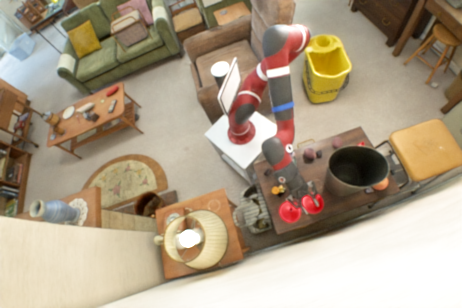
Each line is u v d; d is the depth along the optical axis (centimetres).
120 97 203.2
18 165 245.3
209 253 80.0
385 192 105.0
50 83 332.8
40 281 50.9
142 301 58.2
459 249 17.1
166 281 113.5
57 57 366.1
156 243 110.4
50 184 237.7
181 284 81.5
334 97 190.6
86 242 72.7
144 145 225.9
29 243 52.4
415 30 189.0
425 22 180.9
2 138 254.0
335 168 106.2
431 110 168.2
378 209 149.8
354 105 188.1
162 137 224.4
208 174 194.5
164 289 78.4
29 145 279.5
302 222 109.4
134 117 227.0
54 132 208.5
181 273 109.1
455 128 143.8
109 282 75.6
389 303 14.1
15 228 49.9
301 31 75.0
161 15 215.5
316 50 169.6
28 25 423.0
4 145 234.3
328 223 154.8
